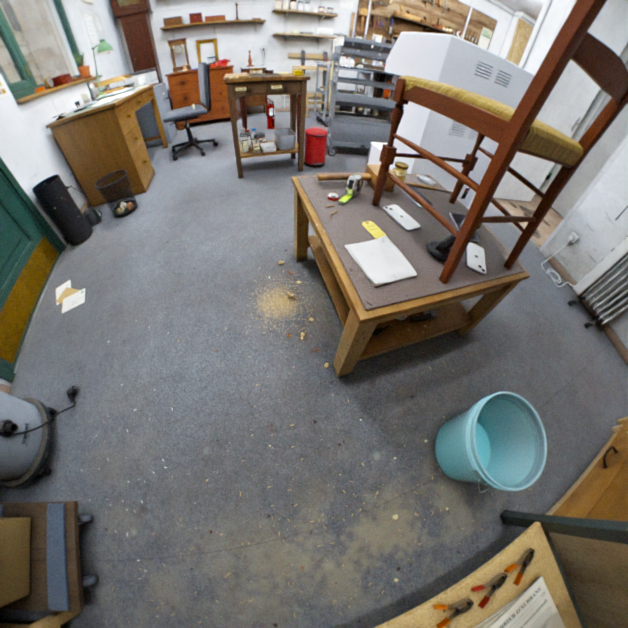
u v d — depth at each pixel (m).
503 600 0.346
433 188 0.993
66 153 1.164
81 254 1.245
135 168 1.507
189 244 1.331
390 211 0.831
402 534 0.615
